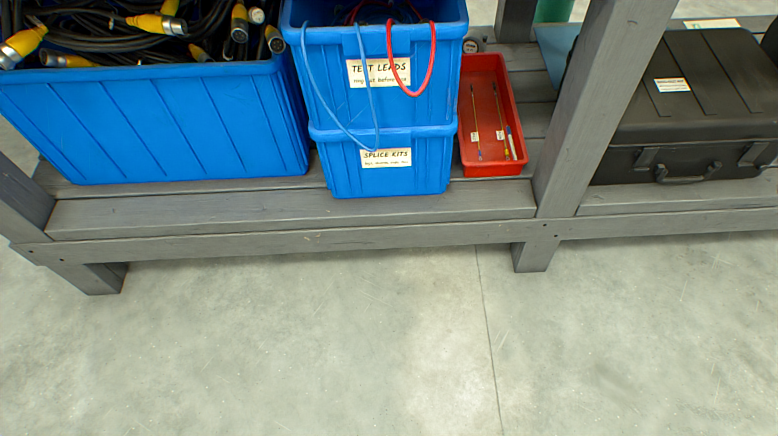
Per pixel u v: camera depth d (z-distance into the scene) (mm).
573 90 754
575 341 1130
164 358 1111
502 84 1144
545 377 1084
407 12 916
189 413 1044
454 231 1028
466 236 1048
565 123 798
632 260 1249
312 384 1077
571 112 768
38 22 706
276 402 1056
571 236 1074
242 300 1191
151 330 1149
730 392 1064
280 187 1011
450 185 1010
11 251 1272
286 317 1166
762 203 1010
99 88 794
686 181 976
